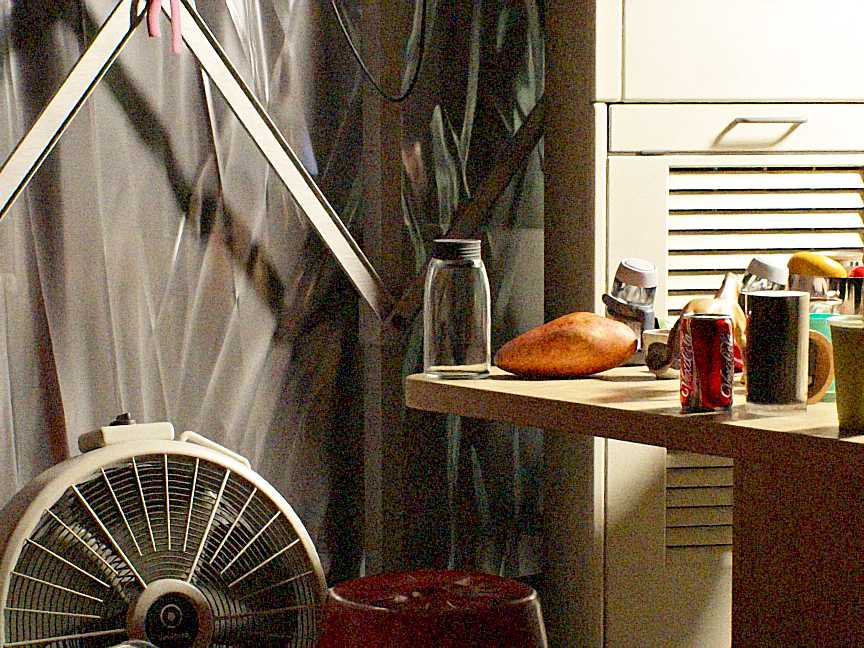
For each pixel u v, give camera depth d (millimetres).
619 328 3108
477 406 3002
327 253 4607
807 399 2823
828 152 3729
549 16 3941
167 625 3172
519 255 4953
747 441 2629
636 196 3675
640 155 3693
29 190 5051
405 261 4743
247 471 3292
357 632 2982
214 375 4447
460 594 3067
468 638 2949
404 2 5712
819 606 2958
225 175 5394
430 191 5814
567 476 3870
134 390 4662
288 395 4569
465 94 6301
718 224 3711
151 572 3181
